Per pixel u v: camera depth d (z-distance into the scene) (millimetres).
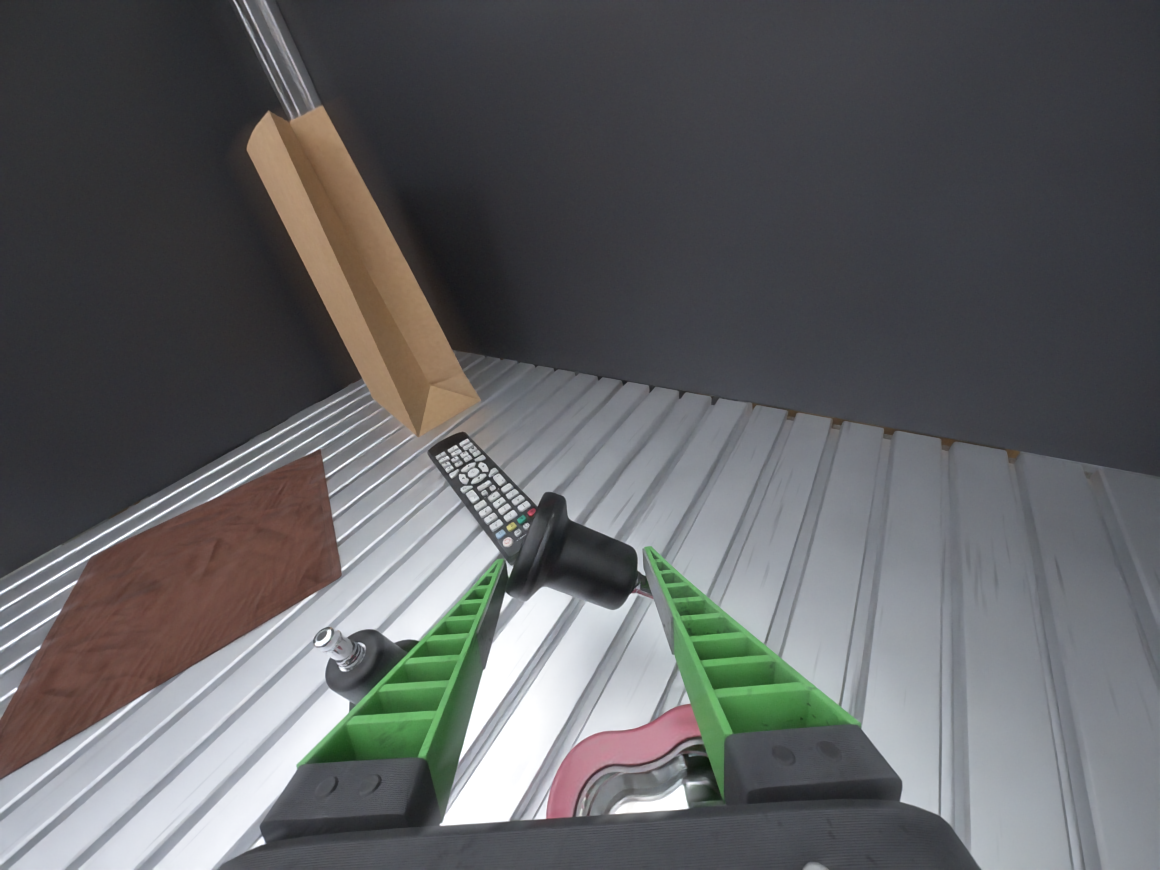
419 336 458
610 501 338
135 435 479
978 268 249
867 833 64
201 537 408
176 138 442
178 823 209
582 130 341
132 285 445
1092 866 145
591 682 228
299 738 233
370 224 379
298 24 454
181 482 514
